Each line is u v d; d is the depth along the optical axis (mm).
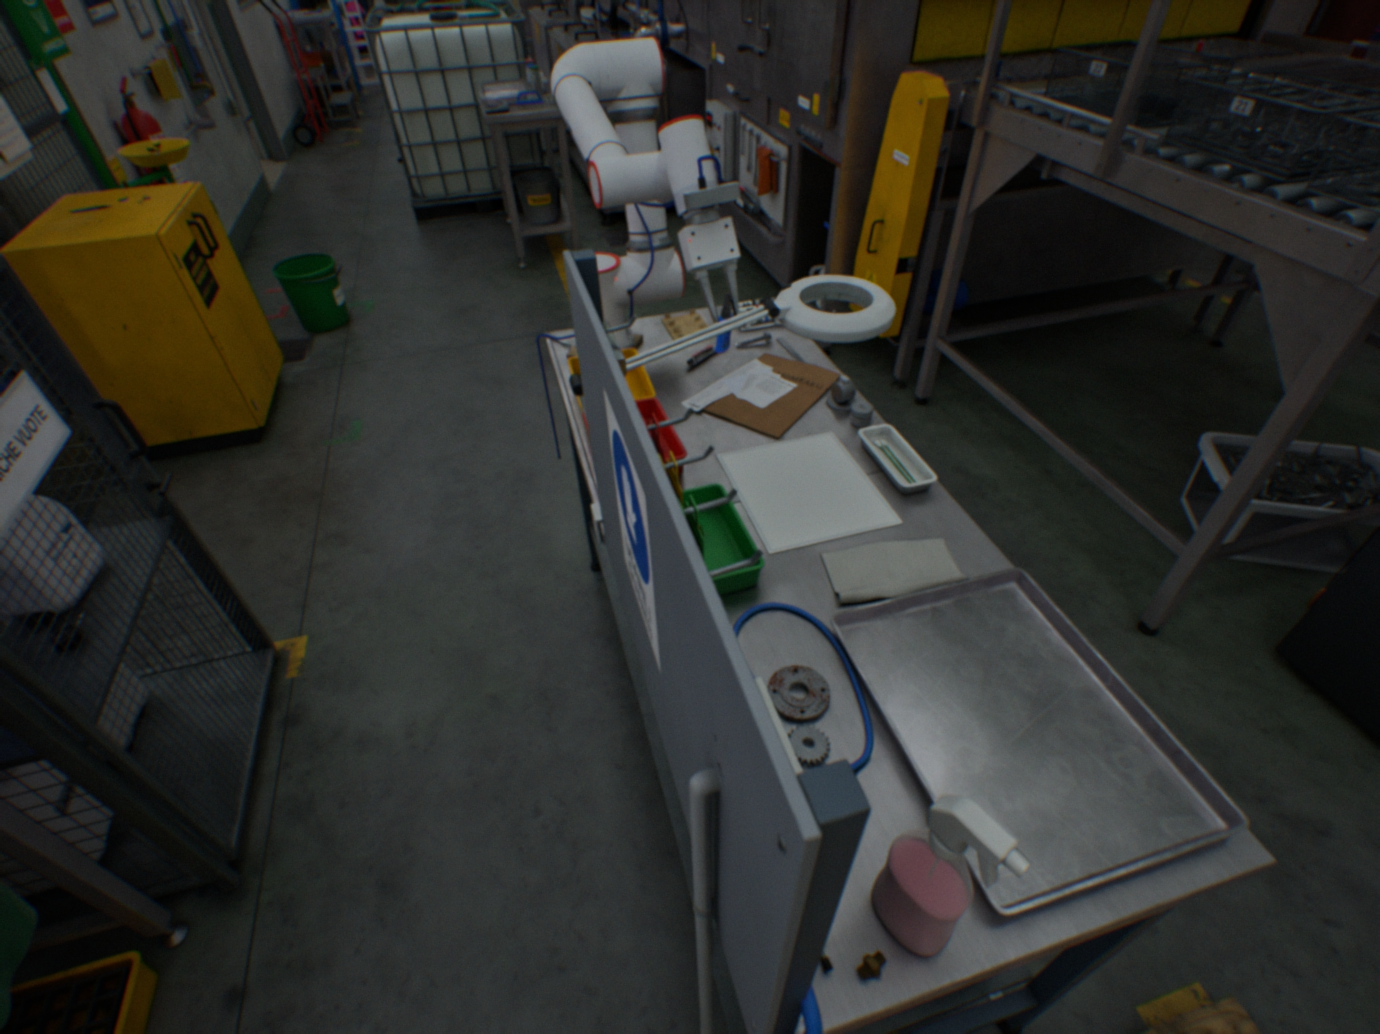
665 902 1614
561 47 5405
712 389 1611
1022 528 2510
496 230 4859
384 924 1594
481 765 1879
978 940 766
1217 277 3373
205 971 1533
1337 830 1697
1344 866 1636
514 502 2686
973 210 2520
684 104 4633
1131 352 3411
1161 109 1993
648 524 655
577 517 2613
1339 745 1861
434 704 2024
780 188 3460
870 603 1127
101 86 3280
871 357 3437
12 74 2923
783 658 1051
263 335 3191
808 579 1169
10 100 2973
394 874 1675
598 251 4531
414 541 2538
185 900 1643
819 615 1111
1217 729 1904
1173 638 2134
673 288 1671
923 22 2654
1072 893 799
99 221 2527
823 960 743
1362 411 2995
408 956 1545
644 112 1477
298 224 5047
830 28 2620
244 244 4725
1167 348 3431
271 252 4658
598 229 4825
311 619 2275
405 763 1889
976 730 952
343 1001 1485
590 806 1787
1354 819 1716
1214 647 2105
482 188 4968
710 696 520
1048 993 1229
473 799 1809
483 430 3052
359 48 9927
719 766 548
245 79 5831
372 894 1642
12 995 1435
